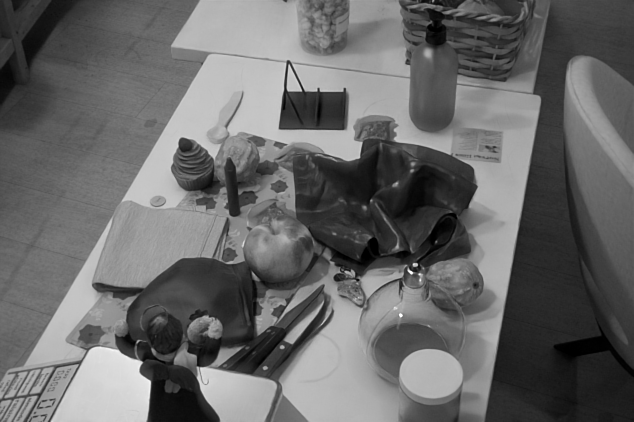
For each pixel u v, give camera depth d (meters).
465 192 1.482
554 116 3.070
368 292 1.432
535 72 1.802
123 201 1.585
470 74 1.787
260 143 1.675
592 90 1.722
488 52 1.743
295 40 1.894
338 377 1.326
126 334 1.028
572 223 1.894
